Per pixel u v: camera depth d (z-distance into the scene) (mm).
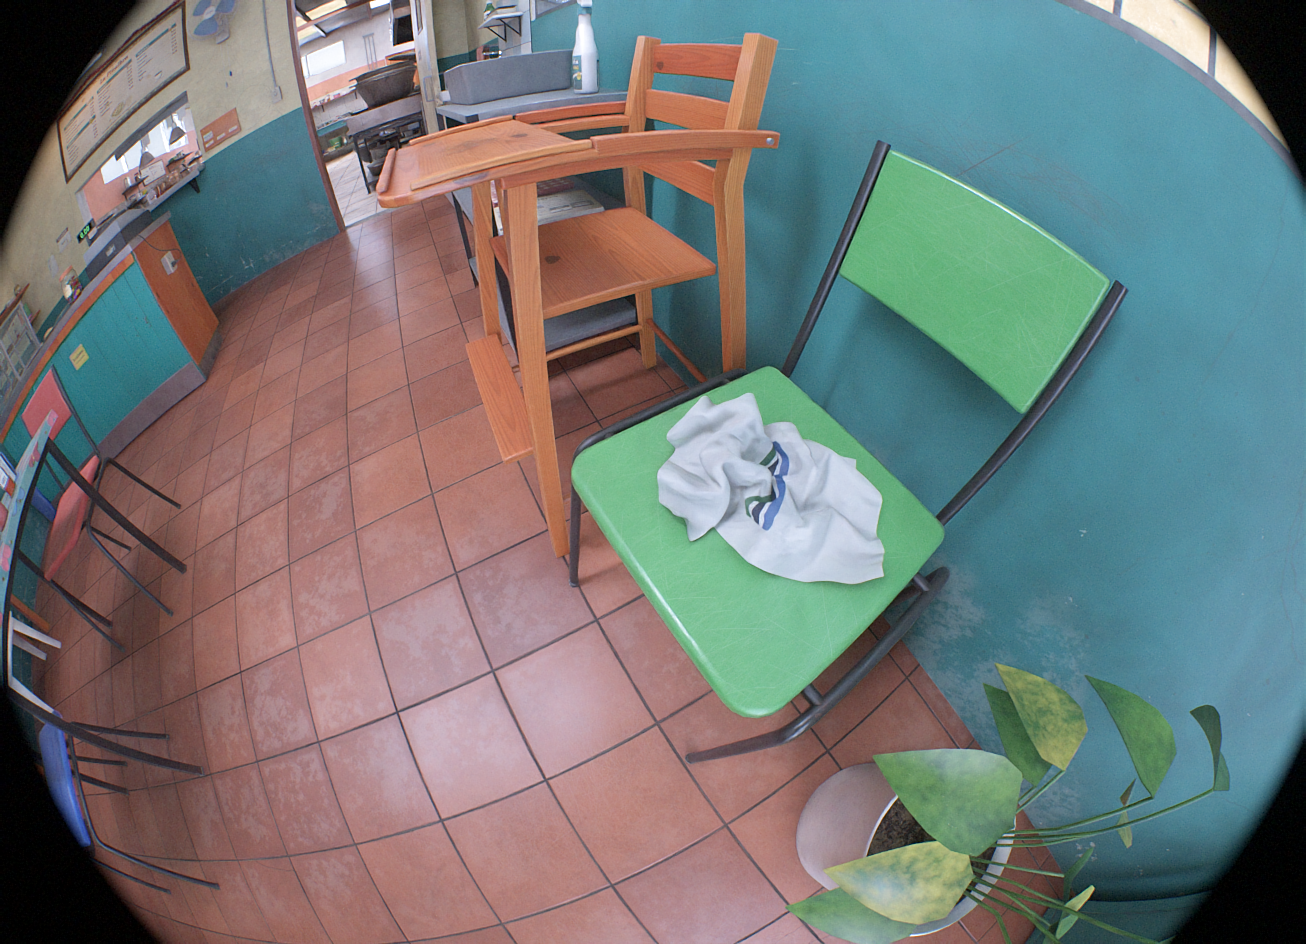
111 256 533
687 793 631
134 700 416
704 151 451
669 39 603
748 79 393
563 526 848
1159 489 255
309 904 317
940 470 587
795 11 373
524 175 377
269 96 1175
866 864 270
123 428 960
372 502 976
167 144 1758
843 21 333
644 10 593
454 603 837
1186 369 191
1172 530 241
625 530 454
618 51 747
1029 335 330
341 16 2938
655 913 473
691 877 524
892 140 405
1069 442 368
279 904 274
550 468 718
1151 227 173
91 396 697
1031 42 165
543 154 348
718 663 371
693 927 453
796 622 396
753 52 364
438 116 1018
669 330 1215
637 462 510
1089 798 338
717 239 602
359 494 988
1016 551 490
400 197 307
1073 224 260
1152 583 273
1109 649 342
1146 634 279
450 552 910
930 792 255
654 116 617
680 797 626
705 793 631
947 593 650
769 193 648
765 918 459
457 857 506
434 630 794
